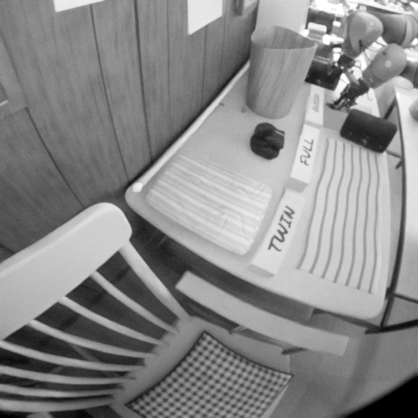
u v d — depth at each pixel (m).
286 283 0.281
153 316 0.261
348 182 0.491
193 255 0.557
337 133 0.685
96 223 0.216
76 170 0.388
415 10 2.623
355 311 0.166
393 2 3.372
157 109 0.589
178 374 0.176
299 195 0.450
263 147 0.660
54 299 0.142
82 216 0.214
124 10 0.405
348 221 0.380
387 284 0.417
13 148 0.267
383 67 0.627
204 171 0.560
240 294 0.419
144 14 0.454
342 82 0.993
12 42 0.246
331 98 0.880
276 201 0.486
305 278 0.281
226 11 0.819
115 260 0.611
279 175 0.564
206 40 0.734
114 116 0.452
